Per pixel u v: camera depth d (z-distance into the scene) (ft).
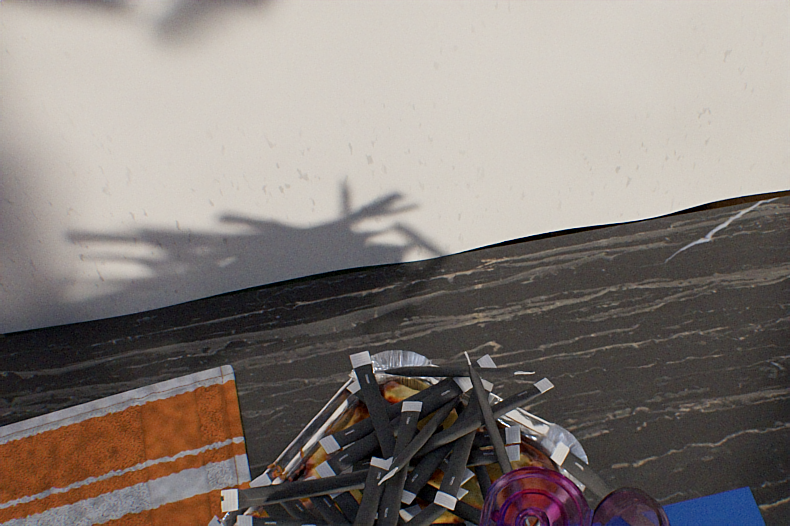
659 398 2.269
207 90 2.029
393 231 2.456
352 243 2.472
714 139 2.459
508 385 2.305
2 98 1.922
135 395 2.301
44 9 1.796
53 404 2.309
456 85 2.145
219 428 2.239
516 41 2.100
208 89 2.027
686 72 2.254
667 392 2.279
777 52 2.286
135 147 2.089
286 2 1.915
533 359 2.348
